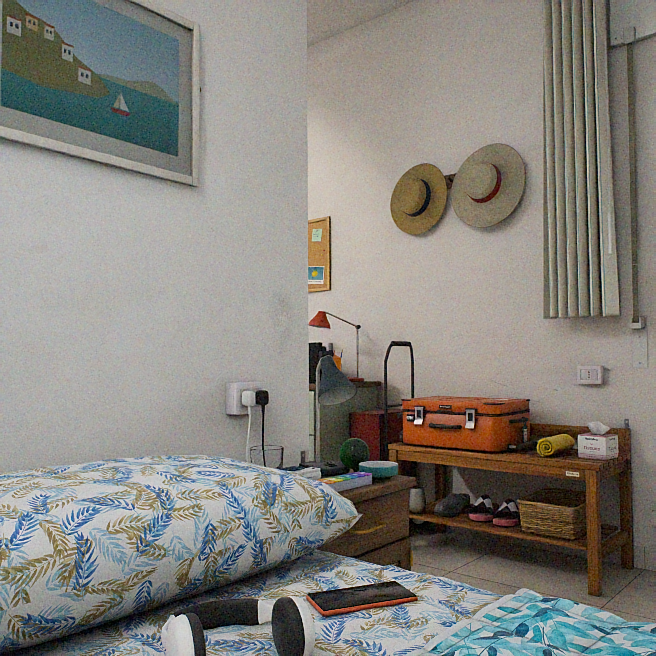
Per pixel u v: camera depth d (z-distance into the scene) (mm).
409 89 3532
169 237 1534
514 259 3117
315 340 3926
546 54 2832
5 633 747
